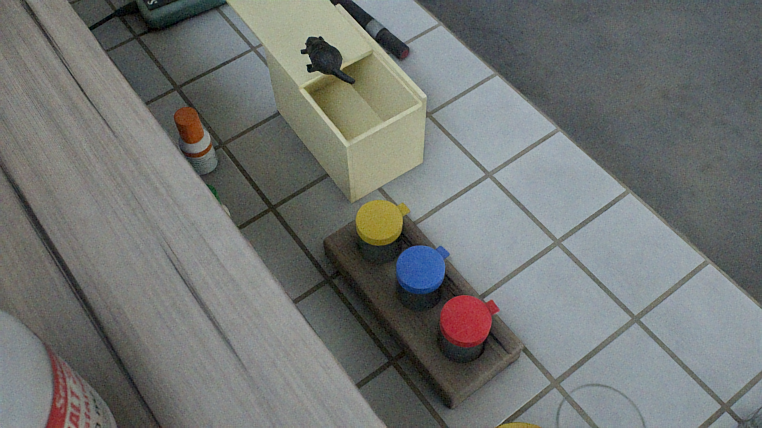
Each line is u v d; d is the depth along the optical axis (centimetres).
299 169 75.6
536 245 70.4
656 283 68.1
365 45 71.3
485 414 61.7
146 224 31.1
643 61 198.0
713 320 66.0
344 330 65.9
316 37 70.1
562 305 67.0
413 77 82.3
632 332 65.5
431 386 62.6
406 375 63.6
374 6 88.5
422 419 61.5
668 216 171.4
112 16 85.9
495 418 61.5
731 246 166.9
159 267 30.0
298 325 28.5
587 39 202.7
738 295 67.3
